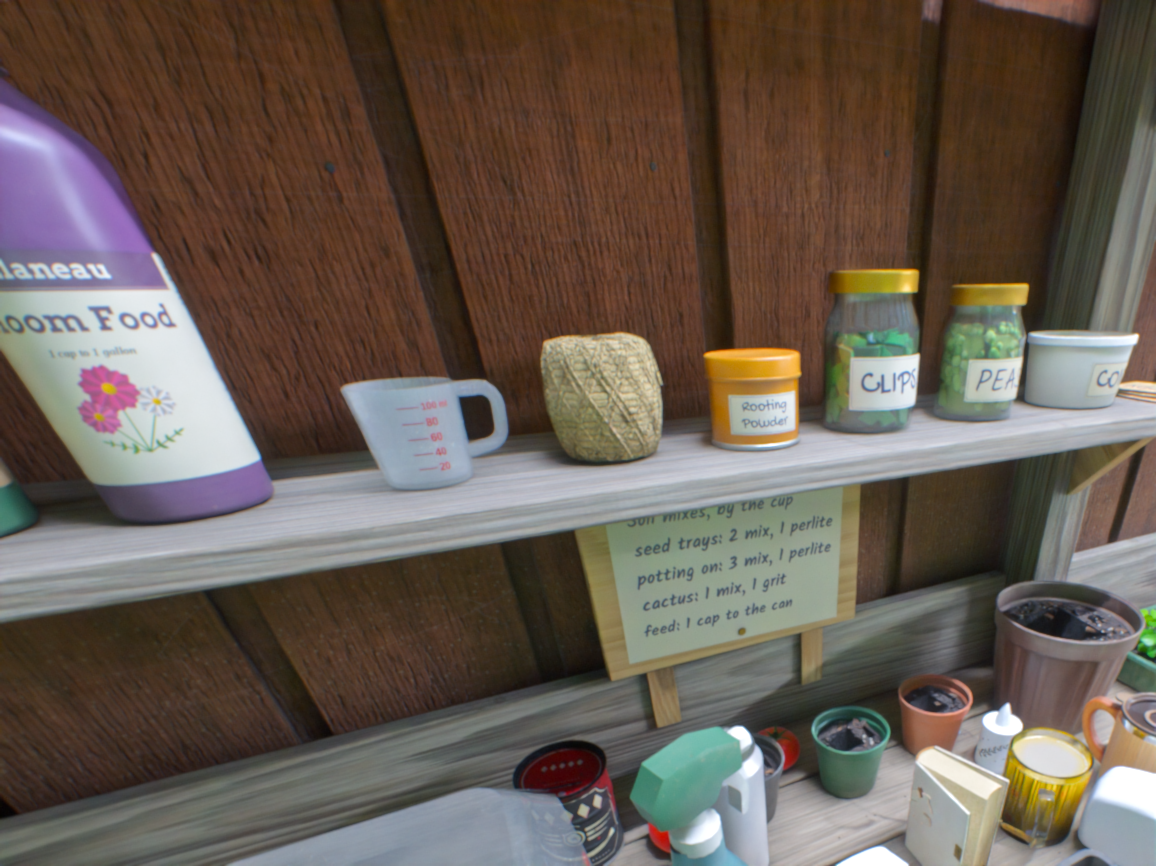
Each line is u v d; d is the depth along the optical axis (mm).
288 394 447
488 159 434
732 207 517
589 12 421
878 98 527
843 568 689
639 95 454
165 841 518
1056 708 731
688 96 475
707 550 599
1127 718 616
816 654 749
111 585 283
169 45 349
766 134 503
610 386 385
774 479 413
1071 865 531
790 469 415
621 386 387
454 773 610
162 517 316
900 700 715
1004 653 742
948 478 772
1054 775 579
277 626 516
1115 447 681
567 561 601
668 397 569
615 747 686
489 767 625
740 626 663
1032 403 599
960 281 646
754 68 478
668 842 589
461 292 464
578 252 484
